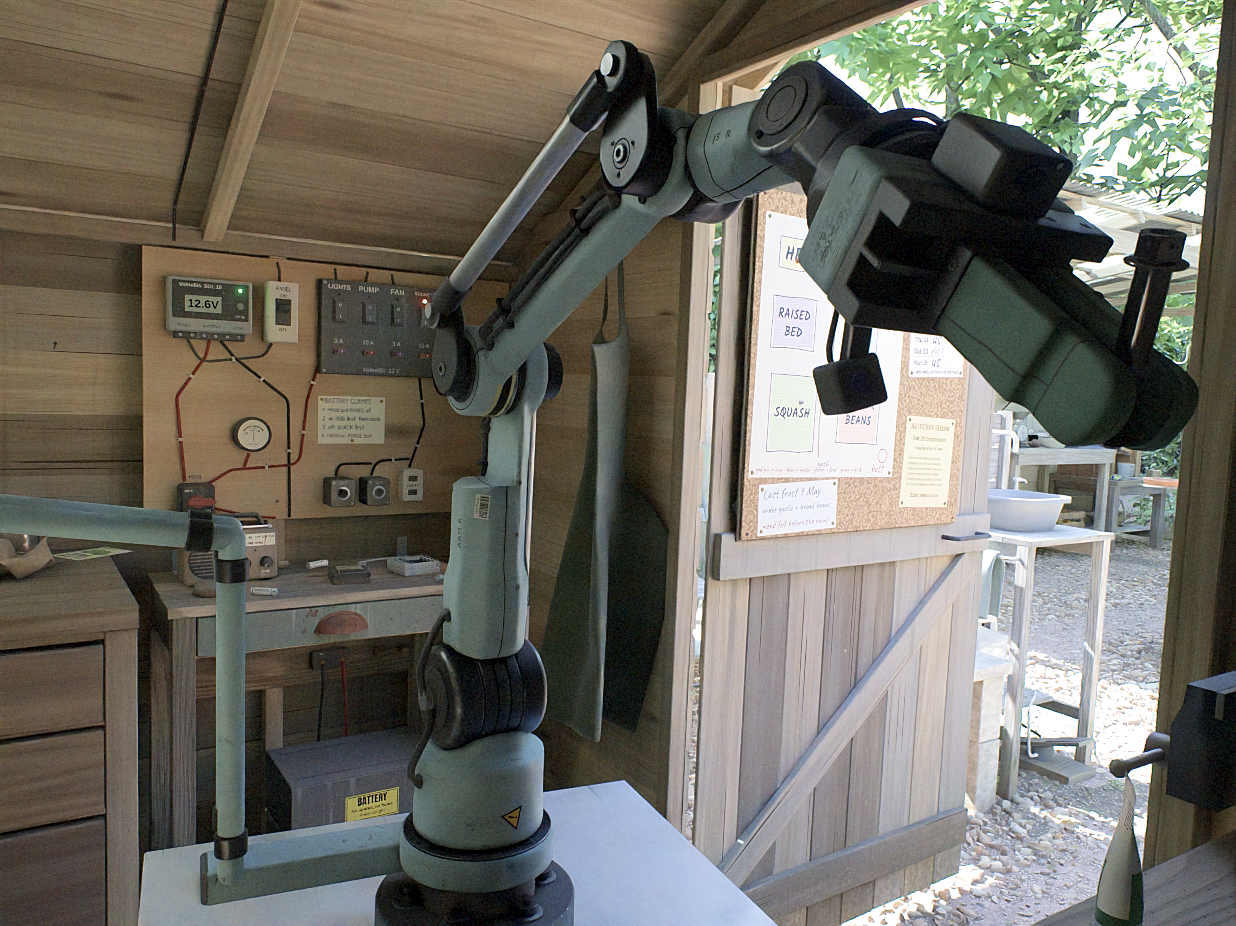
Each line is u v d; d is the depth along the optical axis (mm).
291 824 1833
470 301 2247
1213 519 1000
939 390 2111
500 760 713
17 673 1353
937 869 2343
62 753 1394
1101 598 3112
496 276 2290
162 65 1532
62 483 1868
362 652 2169
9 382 1804
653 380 1917
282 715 2111
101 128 1635
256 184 1861
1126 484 7754
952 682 2303
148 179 1783
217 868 684
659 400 1900
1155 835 1057
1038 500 2984
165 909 794
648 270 1925
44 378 1835
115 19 1430
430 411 2219
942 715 2293
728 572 1814
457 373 676
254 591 1771
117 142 1675
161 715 1930
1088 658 3139
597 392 1813
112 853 1458
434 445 2233
